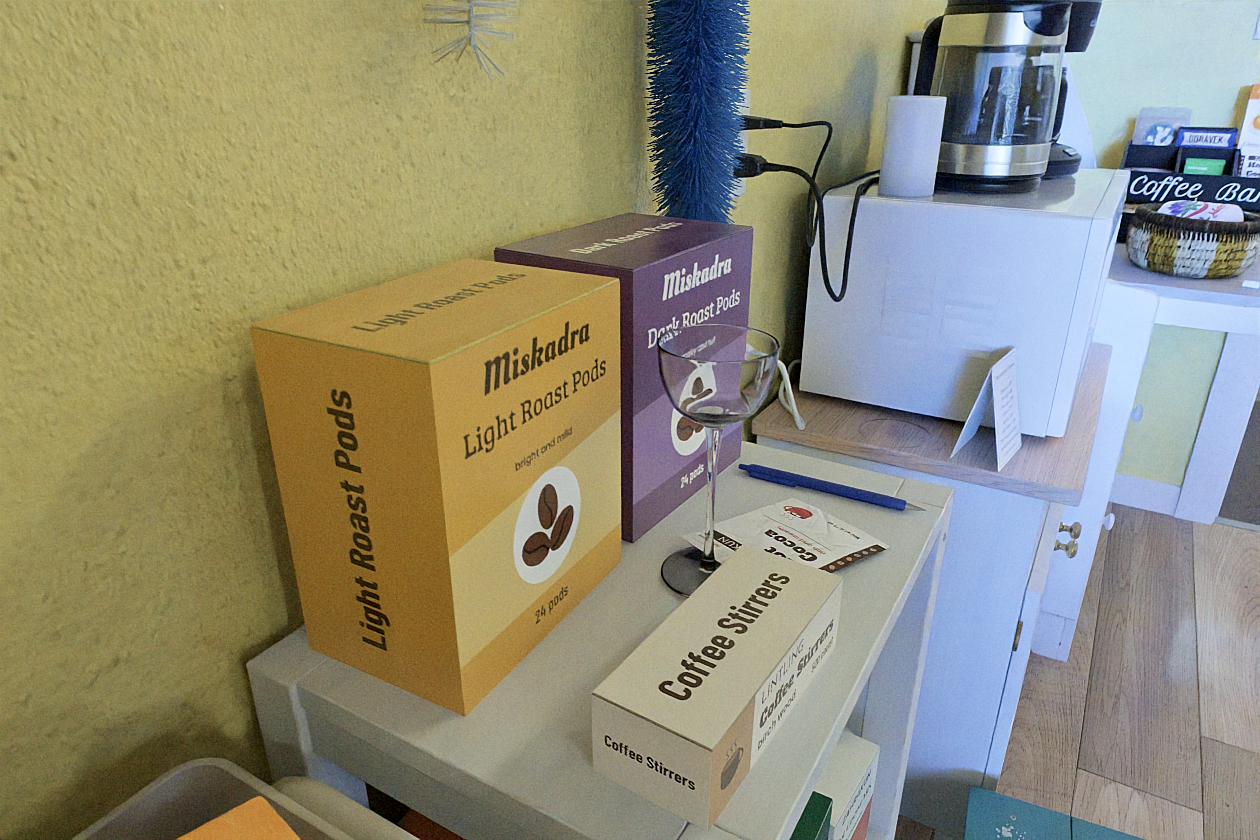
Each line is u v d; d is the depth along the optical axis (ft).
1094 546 5.130
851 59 3.982
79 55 1.169
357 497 1.350
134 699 1.442
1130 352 4.665
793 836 1.761
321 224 1.575
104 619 1.367
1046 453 3.337
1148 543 6.808
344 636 1.511
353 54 1.559
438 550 1.298
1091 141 6.489
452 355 1.206
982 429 3.552
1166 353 6.852
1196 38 6.073
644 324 1.747
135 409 1.340
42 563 1.265
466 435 1.272
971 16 3.322
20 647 1.262
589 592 1.743
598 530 1.724
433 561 1.314
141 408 1.348
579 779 1.294
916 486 2.166
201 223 1.372
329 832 1.265
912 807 3.977
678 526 1.987
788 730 1.386
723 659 1.315
